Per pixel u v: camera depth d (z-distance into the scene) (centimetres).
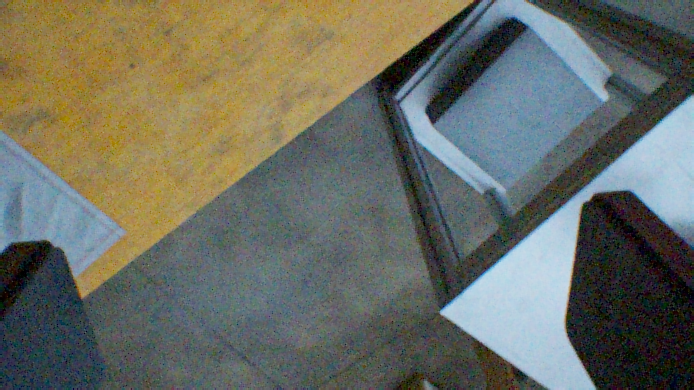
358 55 48.6
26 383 8.1
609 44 78.3
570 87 119.0
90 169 52.6
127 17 46.3
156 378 187.1
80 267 57.6
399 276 171.6
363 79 49.7
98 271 58.1
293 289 172.1
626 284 8.2
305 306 175.5
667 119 58.2
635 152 59.9
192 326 177.3
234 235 162.0
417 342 184.6
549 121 122.4
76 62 47.8
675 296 7.1
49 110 49.7
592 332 9.5
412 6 46.9
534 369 74.5
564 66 116.7
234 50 48.0
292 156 151.0
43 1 45.4
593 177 61.5
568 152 154.1
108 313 173.4
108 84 48.9
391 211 160.5
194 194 54.3
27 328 8.2
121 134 51.1
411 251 167.4
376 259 168.2
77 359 9.6
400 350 186.0
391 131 117.7
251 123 51.1
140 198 54.3
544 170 156.4
